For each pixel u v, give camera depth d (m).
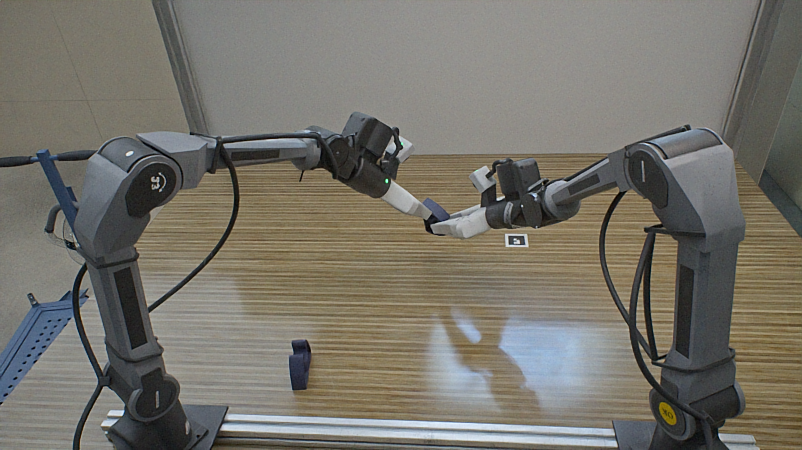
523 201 0.872
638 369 0.913
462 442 0.790
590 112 1.456
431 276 1.130
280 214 1.348
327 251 1.217
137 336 0.678
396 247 1.216
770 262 1.113
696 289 0.588
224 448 0.832
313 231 1.282
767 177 3.103
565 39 1.359
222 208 1.384
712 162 0.573
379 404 0.882
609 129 1.477
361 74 1.449
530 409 0.860
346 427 0.821
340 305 1.074
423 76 1.439
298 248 1.231
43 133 3.638
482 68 1.415
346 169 0.847
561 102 1.447
